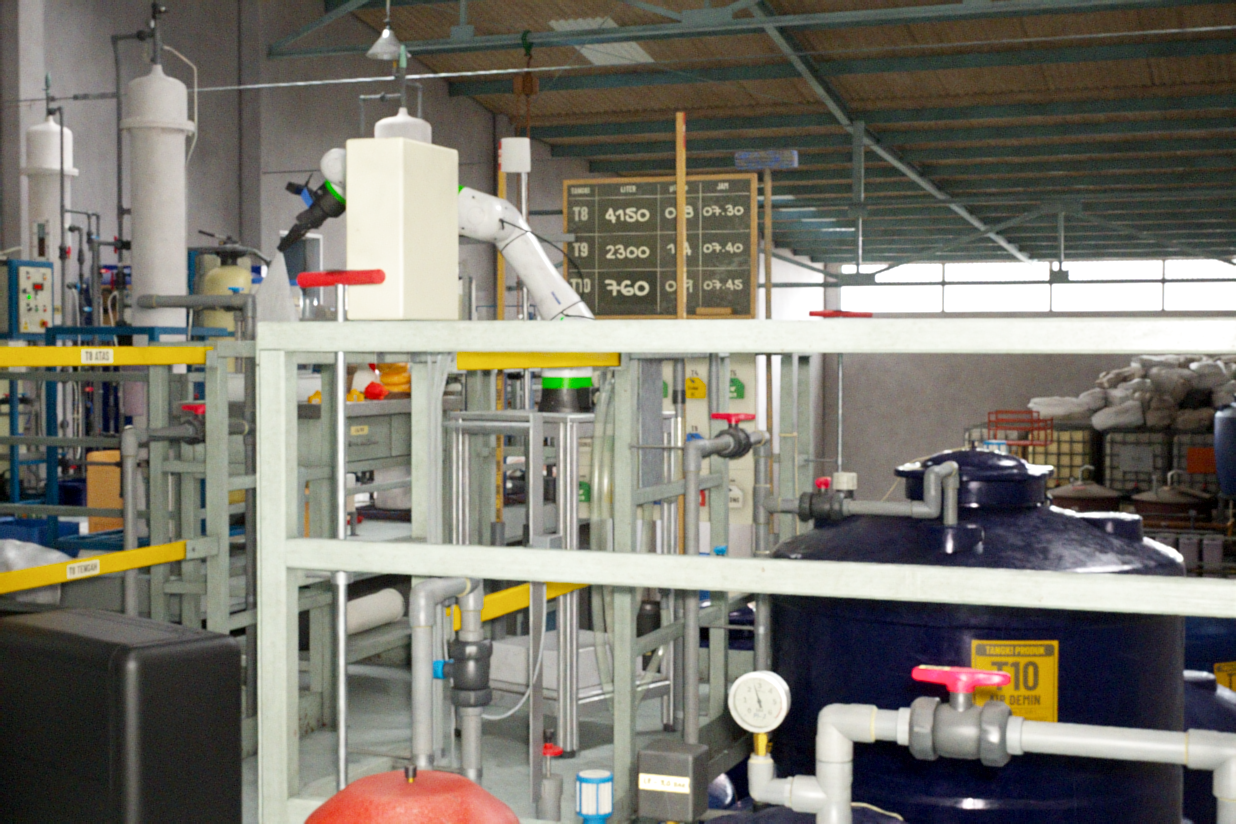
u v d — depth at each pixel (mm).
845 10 15604
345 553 2422
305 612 5025
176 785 3207
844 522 4612
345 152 4823
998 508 4475
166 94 8453
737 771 8790
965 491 4468
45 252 11285
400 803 2026
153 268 8474
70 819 3269
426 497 2977
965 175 21651
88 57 12873
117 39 8630
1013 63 16313
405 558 2390
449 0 15560
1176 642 4361
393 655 5774
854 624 4265
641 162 21832
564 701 4450
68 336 11123
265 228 14756
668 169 21710
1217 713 8413
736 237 5357
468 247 18864
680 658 4507
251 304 4718
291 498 2469
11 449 10676
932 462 4584
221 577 4261
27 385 12045
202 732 3245
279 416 2448
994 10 12646
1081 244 29446
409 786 2079
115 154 13184
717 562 2232
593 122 19369
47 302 10905
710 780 4427
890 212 25660
